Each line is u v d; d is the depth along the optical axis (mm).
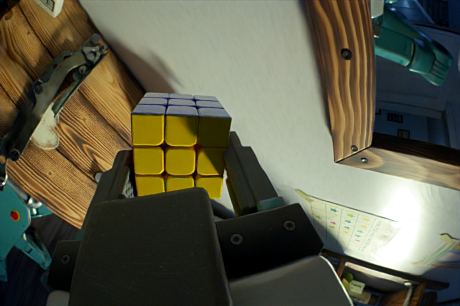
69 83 289
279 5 145
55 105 271
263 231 62
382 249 400
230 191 124
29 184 253
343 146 210
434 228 228
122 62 368
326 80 160
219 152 120
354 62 132
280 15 153
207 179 127
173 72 308
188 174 123
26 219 523
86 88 318
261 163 397
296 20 149
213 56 237
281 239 59
